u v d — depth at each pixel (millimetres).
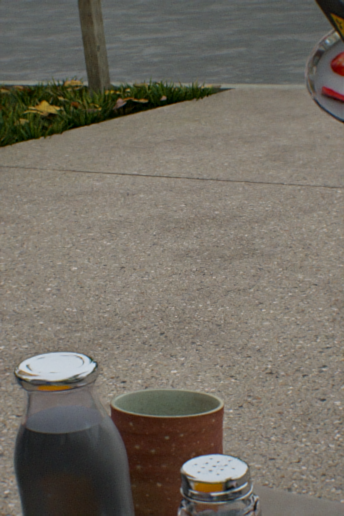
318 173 4088
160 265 3069
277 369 2295
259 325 2556
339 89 572
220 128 5150
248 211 3599
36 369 658
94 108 5755
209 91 6120
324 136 4798
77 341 2526
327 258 3038
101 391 2238
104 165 4471
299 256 3073
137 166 4412
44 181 4241
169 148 4743
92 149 4828
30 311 2752
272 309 2658
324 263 2995
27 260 3197
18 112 5907
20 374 653
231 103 5878
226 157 4481
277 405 2122
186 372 2308
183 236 3349
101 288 2899
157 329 2571
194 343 2469
